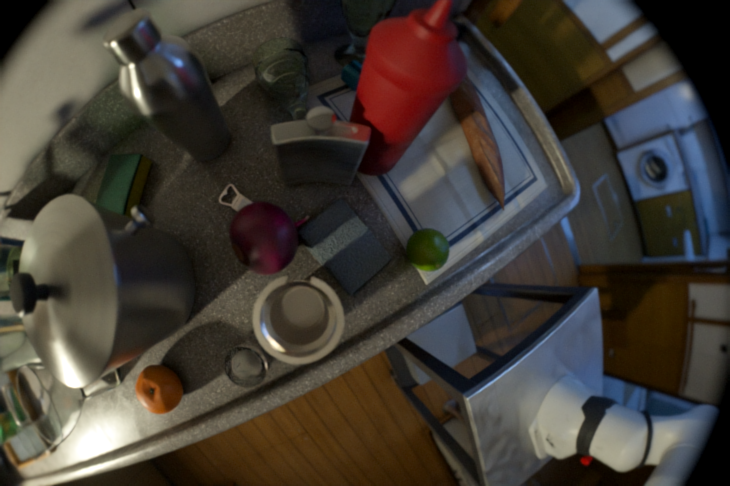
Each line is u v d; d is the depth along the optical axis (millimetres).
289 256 247
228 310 294
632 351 1034
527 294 614
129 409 273
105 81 169
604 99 643
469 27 308
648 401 1763
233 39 228
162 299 204
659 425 133
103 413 266
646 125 995
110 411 268
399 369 1045
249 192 296
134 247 167
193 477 1136
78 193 259
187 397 286
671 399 1377
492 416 357
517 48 845
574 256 1434
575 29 469
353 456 1250
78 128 185
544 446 370
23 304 84
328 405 1232
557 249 1409
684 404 1080
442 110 325
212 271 291
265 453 1193
